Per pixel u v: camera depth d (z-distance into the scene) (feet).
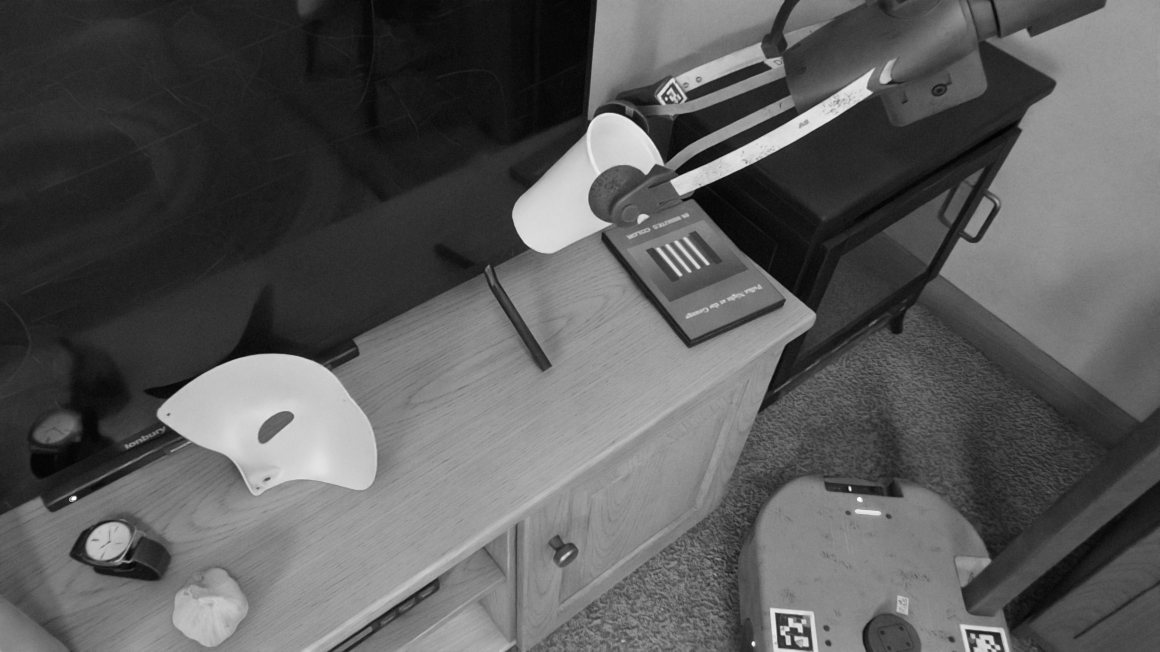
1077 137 4.446
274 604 2.401
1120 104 4.207
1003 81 3.992
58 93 1.672
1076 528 3.188
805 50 1.606
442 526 2.576
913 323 5.648
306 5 1.875
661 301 3.133
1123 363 4.827
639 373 2.978
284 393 2.538
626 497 3.362
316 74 2.004
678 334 3.081
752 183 3.661
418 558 2.509
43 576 2.415
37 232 1.832
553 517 2.980
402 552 2.517
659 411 2.883
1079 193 4.574
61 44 1.618
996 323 5.359
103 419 2.296
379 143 2.263
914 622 3.834
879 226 3.766
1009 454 5.050
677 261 3.265
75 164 1.786
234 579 2.439
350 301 2.605
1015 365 5.375
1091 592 3.730
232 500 2.589
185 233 2.067
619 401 2.899
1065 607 3.893
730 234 3.923
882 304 4.672
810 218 3.406
